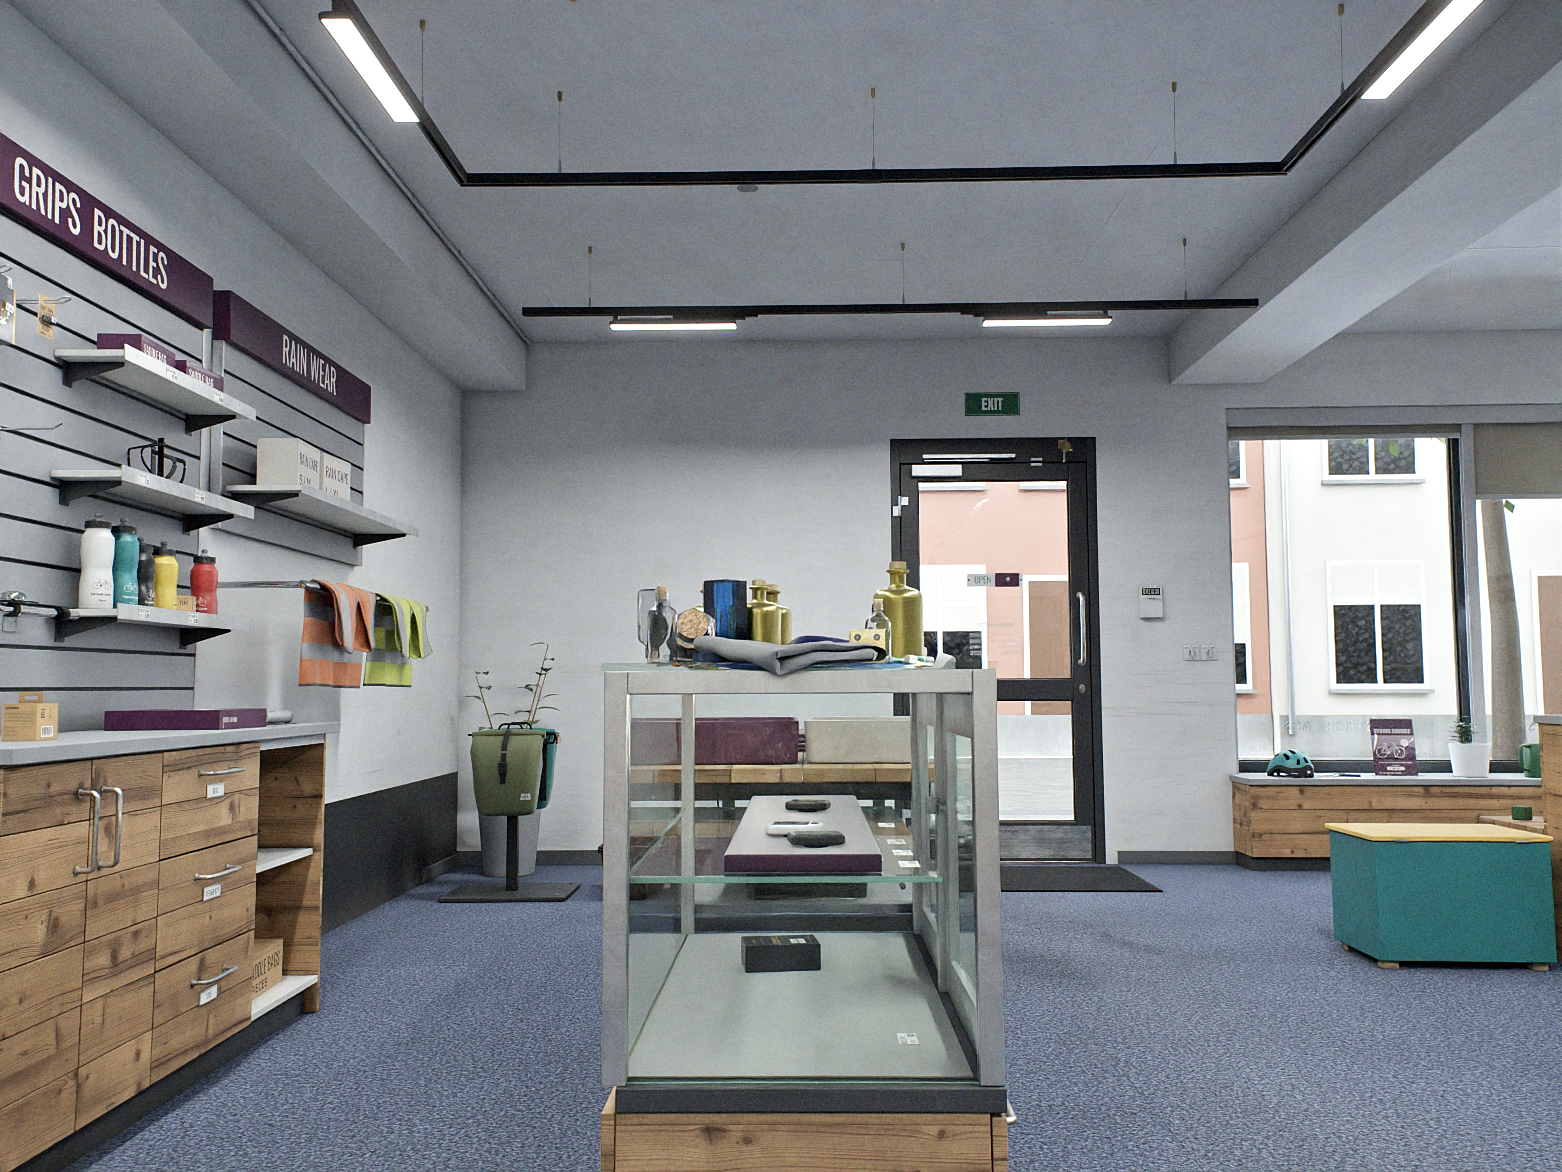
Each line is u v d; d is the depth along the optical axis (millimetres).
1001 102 4271
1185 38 3872
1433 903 4391
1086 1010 3824
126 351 3245
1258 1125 2843
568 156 4680
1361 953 4645
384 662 4911
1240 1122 2861
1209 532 7049
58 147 3343
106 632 3468
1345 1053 3396
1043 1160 2630
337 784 5231
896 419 7121
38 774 2453
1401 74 3360
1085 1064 3286
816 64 4002
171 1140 2803
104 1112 2685
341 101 4252
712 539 7089
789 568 7071
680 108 4298
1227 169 4111
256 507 4432
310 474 4387
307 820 3910
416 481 6309
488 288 6210
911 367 7140
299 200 4379
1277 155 4728
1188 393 7105
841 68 4029
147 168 3782
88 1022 2624
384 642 4927
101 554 3249
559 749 7021
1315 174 4909
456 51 3919
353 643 4354
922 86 4153
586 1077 3195
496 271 5959
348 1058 3388
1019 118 4392
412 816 6215
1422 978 4260
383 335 5841
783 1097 1599
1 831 2345
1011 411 7110
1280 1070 3244
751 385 7147
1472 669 7030
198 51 3374
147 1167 2650
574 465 7131
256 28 3700
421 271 5232
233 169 4124
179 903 2990
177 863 2981
